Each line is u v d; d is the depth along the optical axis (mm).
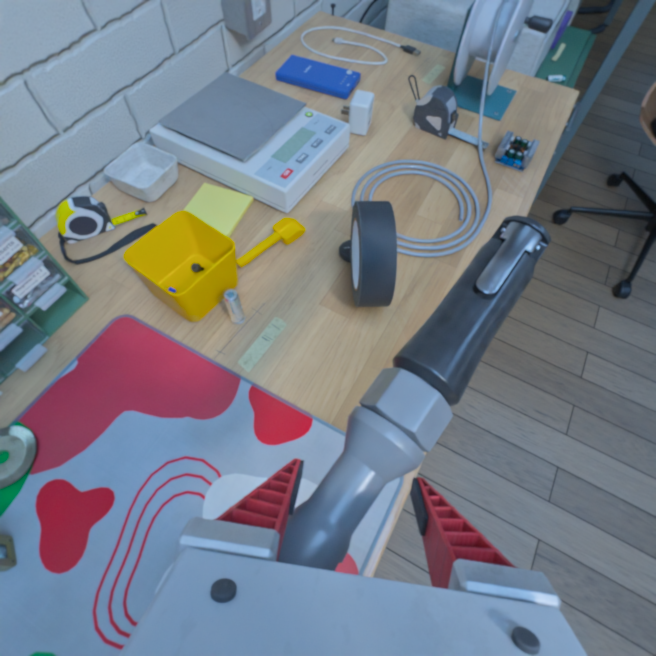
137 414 428
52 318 478
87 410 428
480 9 608
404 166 630
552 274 1686
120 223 558
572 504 1249
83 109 540
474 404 1396
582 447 1337
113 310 491
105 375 447
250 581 103
